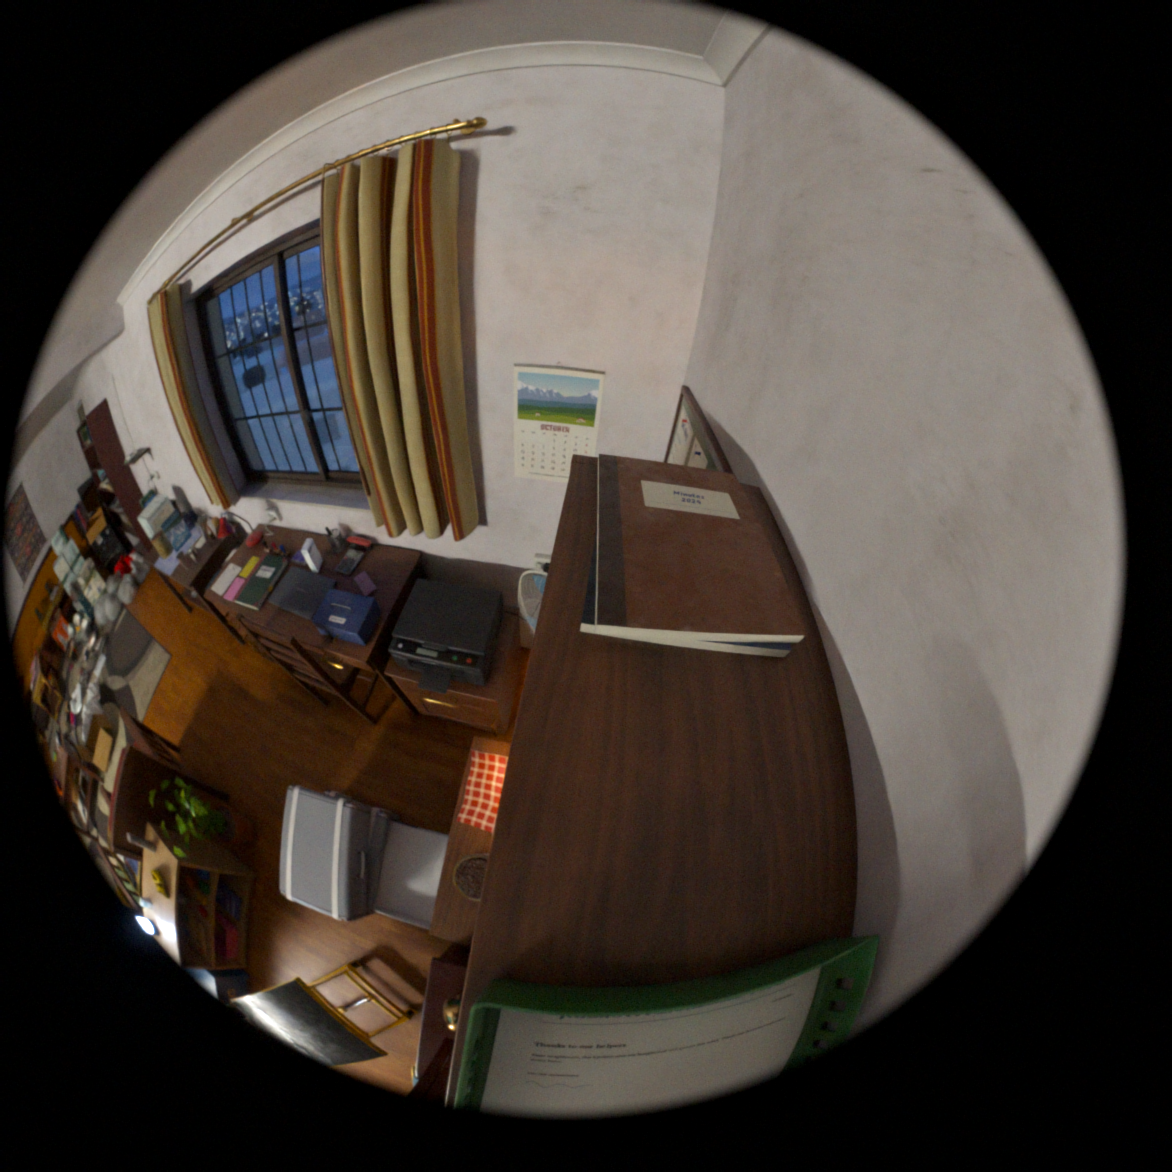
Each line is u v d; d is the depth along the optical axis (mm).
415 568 1559
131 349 664
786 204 259
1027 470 57
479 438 1170
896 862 84
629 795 179
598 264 731
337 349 831
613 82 281
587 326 865
